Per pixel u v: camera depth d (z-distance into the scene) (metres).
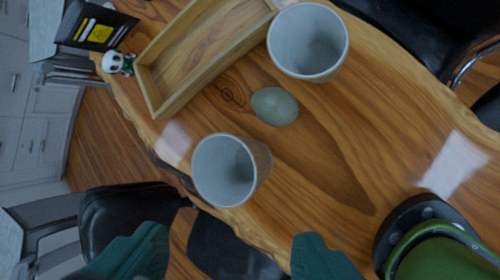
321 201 0.363
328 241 0.357
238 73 0.419
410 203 0.276
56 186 2.135
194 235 0.848
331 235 0.355
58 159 2.061
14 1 1.042
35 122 1.536
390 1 0.502
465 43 0.427
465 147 0.254
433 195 0.265
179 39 0.460
